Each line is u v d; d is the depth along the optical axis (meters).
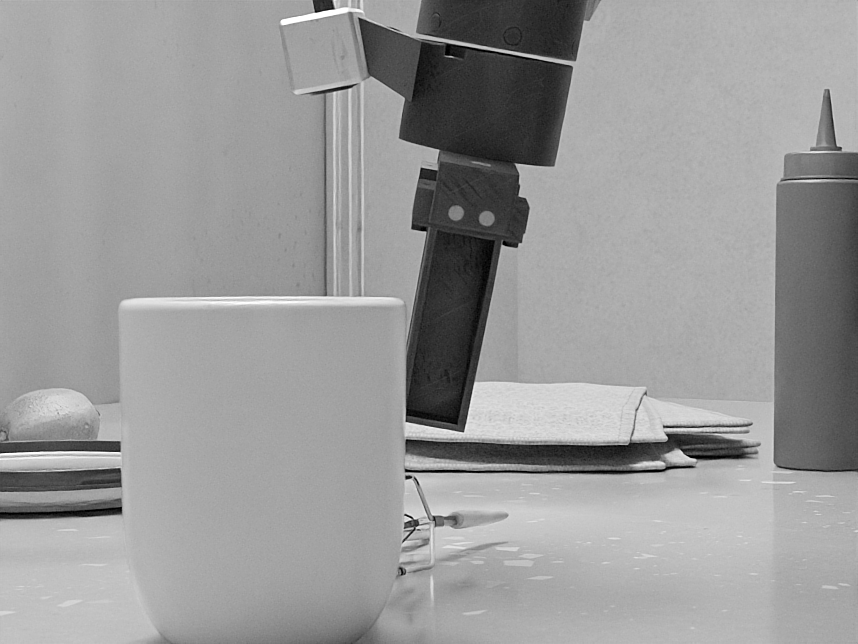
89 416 0.990
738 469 0.985
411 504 0.841
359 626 0.511
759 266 2.120
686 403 1.472
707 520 0.785
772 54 2.104
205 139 1.581
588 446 1.015
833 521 0.781
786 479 0.937
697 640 0.531
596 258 2.246
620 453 1.012
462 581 0.633
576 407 1.045
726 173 2.142
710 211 2.155
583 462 0.979
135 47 1.512
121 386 0.514
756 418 1.322
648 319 2.206
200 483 0.489
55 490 0.795
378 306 0.503
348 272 1.697
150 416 0.498
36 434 0.970
